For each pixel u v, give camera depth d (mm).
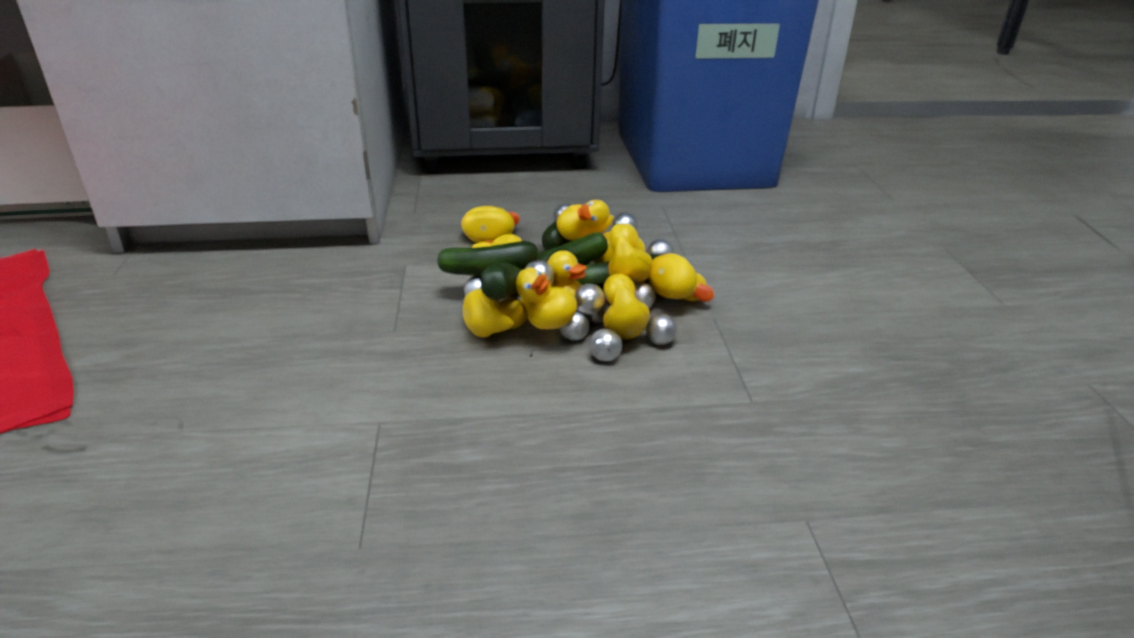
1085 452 866
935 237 1311
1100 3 3143
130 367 969
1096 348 1040
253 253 1224
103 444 850
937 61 2296
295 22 1035
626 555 736
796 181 1503
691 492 806
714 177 1441
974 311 1114
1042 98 2004
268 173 1152
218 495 790
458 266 1076
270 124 1110
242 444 854
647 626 671
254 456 839
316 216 1200
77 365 970
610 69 1715
